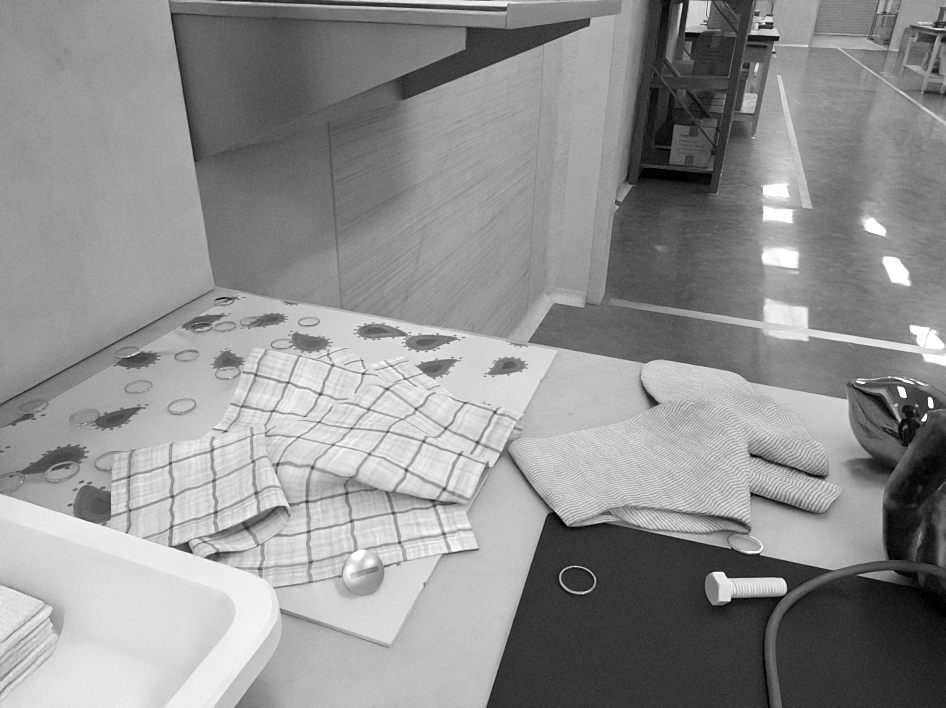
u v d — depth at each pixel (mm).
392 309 1349
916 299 2688
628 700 299
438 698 300
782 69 10823
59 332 529
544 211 2374
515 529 395
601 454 444
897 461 433
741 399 503
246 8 668
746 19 3593
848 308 2594
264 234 924
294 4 671
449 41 625
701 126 3994
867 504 422
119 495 397
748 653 321
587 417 500
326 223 1066
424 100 1317
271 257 948
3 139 462
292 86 695
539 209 2303
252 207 891
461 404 473
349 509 400
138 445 452
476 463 408
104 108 531
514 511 408
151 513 387
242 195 868
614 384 543
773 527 401
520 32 1113
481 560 373
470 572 365
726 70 4351
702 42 4330
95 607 306
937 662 320
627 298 2627
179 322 621
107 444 453
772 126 6128
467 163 1594
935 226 3556
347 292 1167
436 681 307
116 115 542
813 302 2636
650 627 333
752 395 509
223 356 562
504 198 1912
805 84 9079
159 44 570
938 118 6771
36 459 437
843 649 325
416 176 1344
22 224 485
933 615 344
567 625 333
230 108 730
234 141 746
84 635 310
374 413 450
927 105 7580
